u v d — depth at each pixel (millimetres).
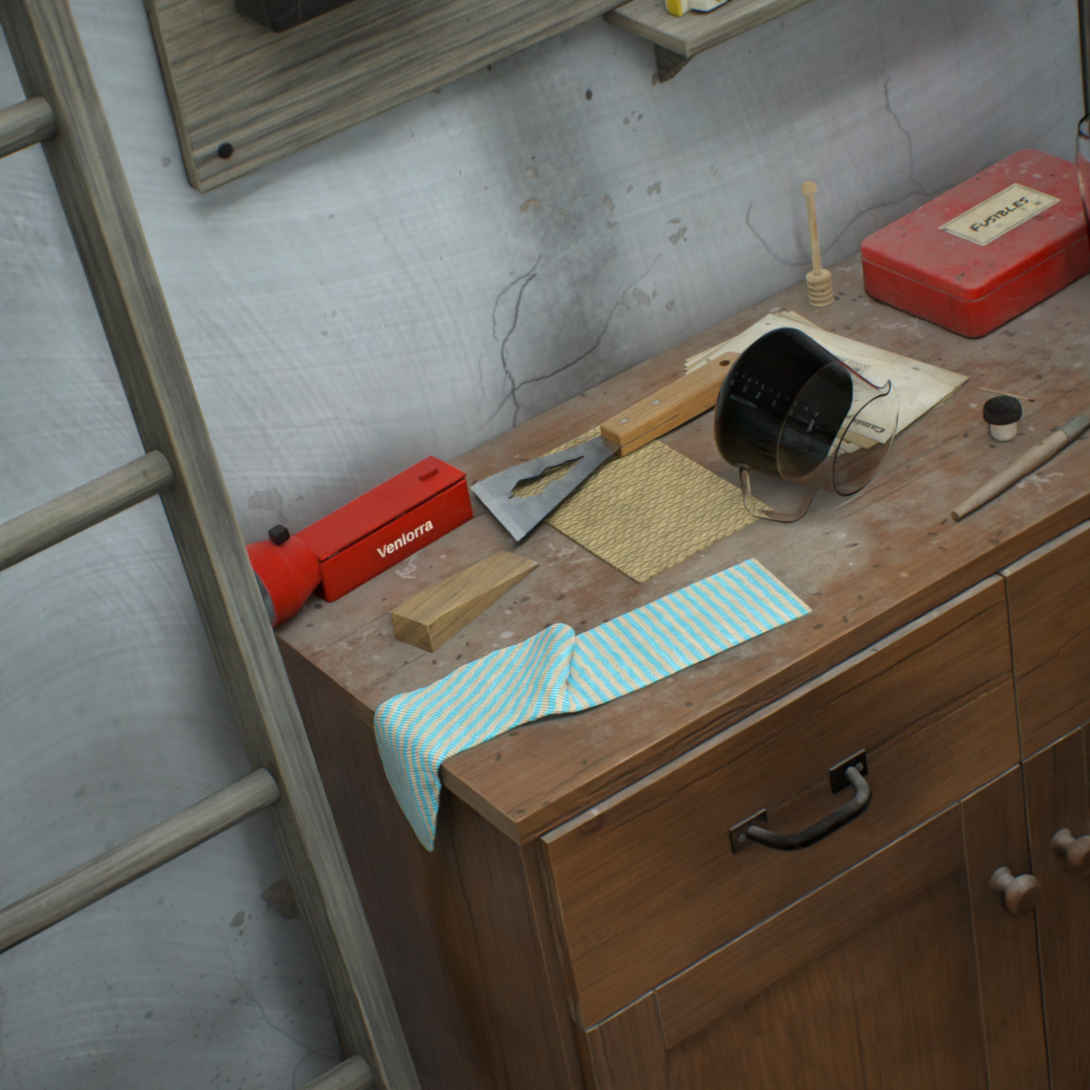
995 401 2287
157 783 2353
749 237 2485
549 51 2294
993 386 2358
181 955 2435
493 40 2234
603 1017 2127
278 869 2458
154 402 2051
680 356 2466
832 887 2216
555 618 2195
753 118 2437
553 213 2357
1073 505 2217
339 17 2149
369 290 2285
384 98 2198
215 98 2116
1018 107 2607
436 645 2183
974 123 2584
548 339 2405
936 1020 2353
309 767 2187
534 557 2263
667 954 2140
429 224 2292
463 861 2141
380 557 2268
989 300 2402
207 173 2136
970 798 2268
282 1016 2522
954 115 2567
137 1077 2455
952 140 2577
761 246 2497
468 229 2316
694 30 2238
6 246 2090
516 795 2035
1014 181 2516
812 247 2472
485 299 2353
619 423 2351
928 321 2448
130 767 2331
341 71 2168
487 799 2037
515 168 2318
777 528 2245
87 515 2055
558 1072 2171
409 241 2288
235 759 2389
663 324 2469
